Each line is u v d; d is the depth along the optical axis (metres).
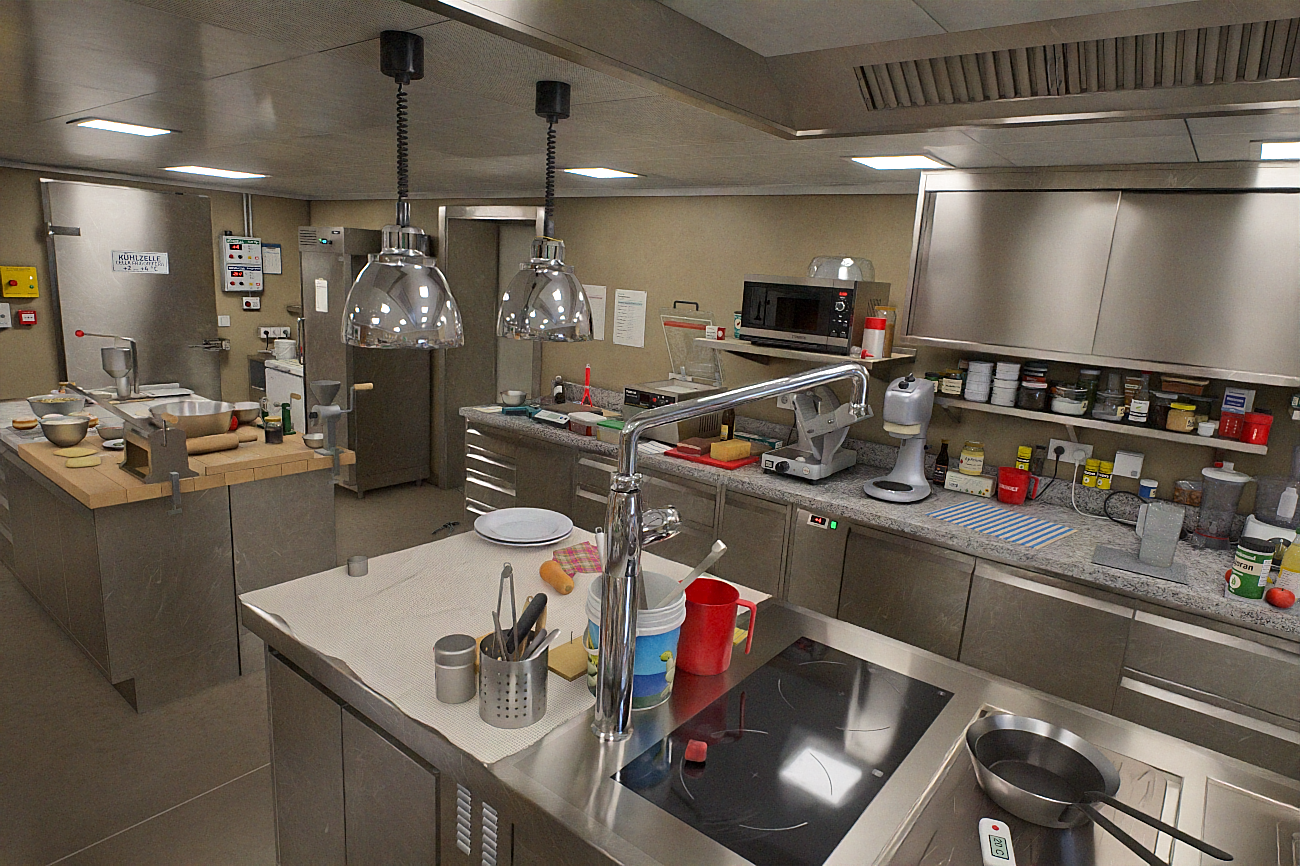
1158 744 1.443
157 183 5.499
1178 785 1.348
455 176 4.224
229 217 5.927
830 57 2.044
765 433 3.858
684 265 4.090
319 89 2.131
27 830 2.196
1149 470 2.874
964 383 3.152
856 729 1.433
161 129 3.046
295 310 6.308
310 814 1.795
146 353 5.563
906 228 3.327
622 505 1.264
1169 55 1.659
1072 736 1.299
